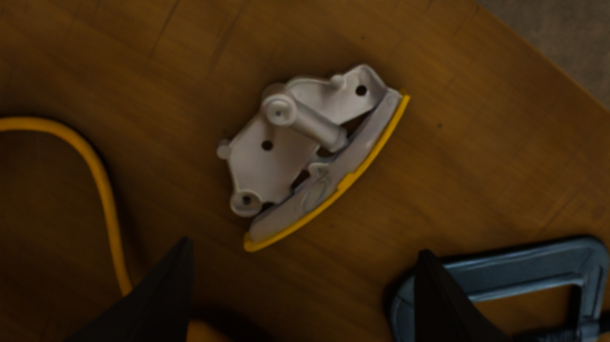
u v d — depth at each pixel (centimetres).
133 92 20.8
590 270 23.9
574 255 23.8
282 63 20.1
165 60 20.1
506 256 23.6
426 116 21.1
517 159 22.0
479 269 24.0
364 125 21.0
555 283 24.2
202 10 19.1
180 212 23.8
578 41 104.9
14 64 20.2
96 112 21.3
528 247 23.7
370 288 25.8
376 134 20.6
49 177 23.0
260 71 20.3
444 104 20.8
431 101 20.8
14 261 25.8
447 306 9.3
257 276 25.6
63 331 28.5
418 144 21.7
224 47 19.8
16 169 22.8
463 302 9.3
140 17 19.2
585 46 105.3
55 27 19.4
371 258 24.8
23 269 26.1
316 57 20.0
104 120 21.5
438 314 9.7
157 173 22.7
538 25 103.7
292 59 20.0
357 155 21.1
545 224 23.7
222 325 27.4
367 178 22.6
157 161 22.4
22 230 24.7
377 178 22.6
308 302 26.4
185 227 24.2
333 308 26.5
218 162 22.4
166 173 22.7
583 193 22.8
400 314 25.1
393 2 18.8
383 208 23.4
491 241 24.2
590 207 23.2
